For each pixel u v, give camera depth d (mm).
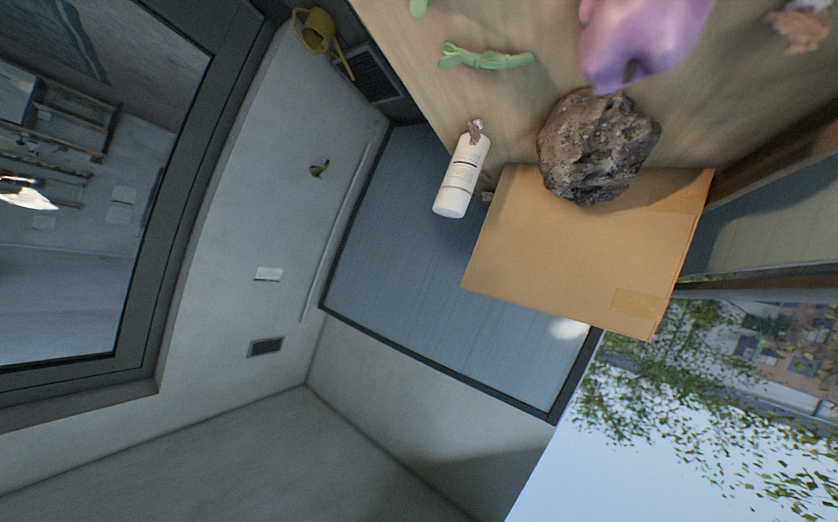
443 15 199
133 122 2443
